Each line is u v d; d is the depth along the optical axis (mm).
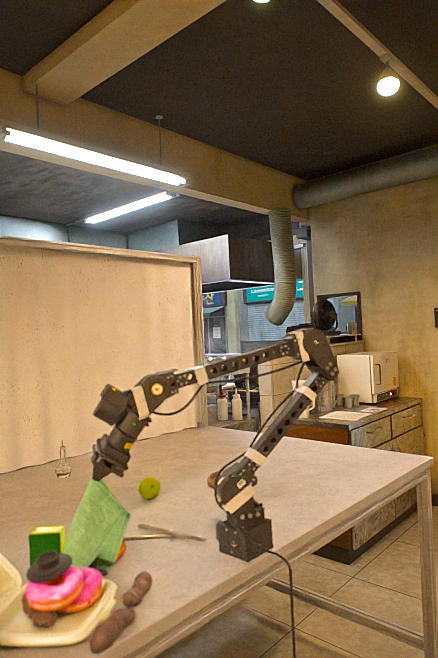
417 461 1811
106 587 964
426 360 3811
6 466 1933
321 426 3001
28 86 2441
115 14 1950
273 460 1919
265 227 5330
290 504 1431
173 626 908
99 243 5321
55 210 4490
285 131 3337
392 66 2218
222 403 3195
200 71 2519
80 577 901
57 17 2043
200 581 1013
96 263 2268
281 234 4024
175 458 2022
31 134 2304
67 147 2497
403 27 2226
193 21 1987
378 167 3757
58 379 2117
